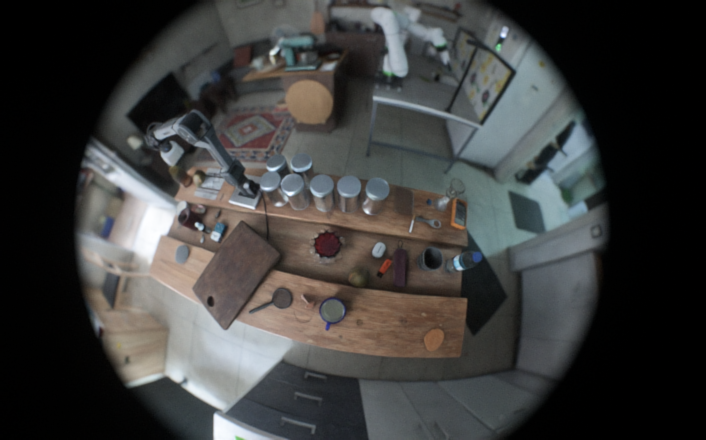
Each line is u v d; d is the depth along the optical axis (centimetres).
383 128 207.3
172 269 65.5
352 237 74.2
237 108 238.8
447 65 96.2
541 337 84.8
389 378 115.0
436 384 98.1
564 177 160.3
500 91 79.9
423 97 122.0
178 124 36.5
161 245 69.9
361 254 71.6
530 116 98.5
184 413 65.1
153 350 98.5
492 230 157.7
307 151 194.1
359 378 116.1
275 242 73.8
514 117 108.6
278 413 54.8
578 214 143.7
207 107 217.8
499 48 75.5
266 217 74.7
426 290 65.8
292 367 109.2
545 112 89.5
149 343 95.9
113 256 120.1
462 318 57.7
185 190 81.5
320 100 155.6
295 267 70.1
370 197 62.6
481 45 59.3
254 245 66.7
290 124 212.5
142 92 111.1
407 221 72.5
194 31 131.4
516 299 130.1
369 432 50.3
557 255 85.5
